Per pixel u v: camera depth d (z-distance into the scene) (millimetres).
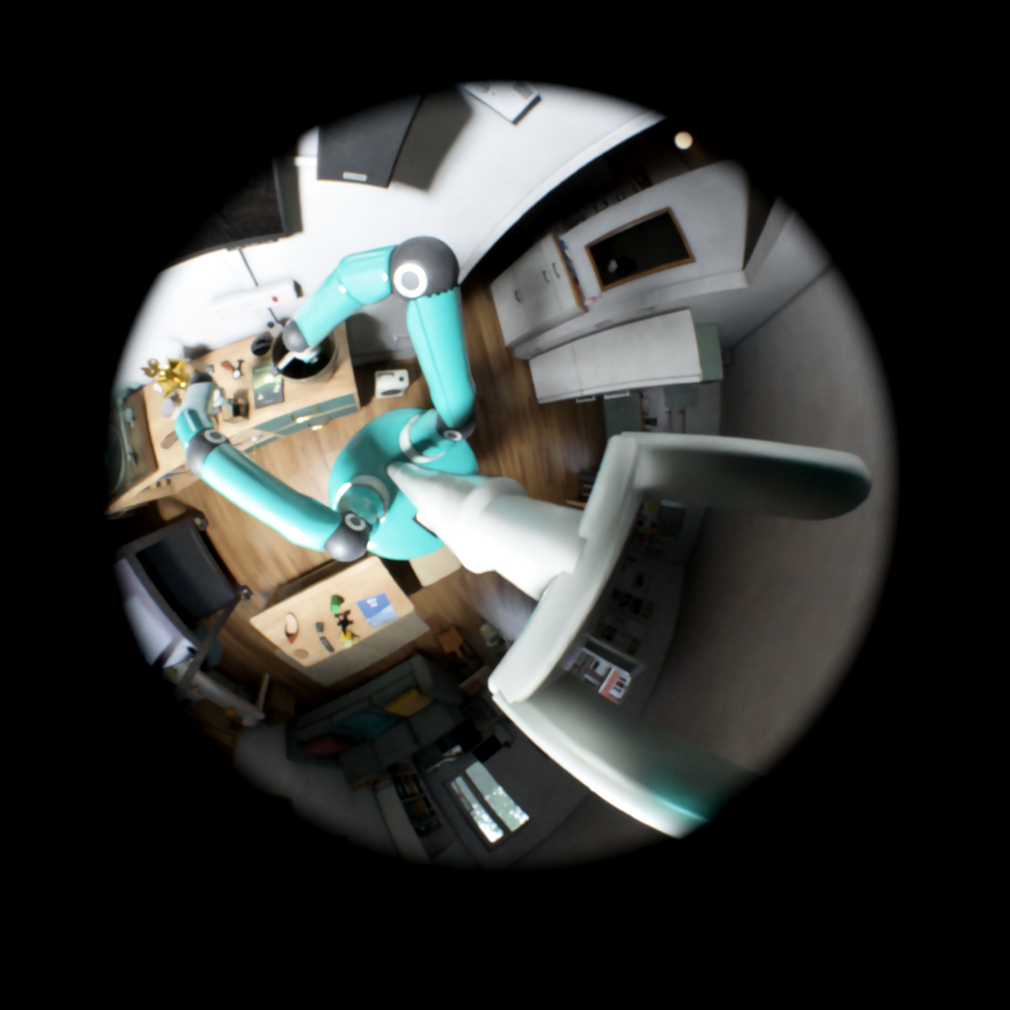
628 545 63
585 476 3236
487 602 2144
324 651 625
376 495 424
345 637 691
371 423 454
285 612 509
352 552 282
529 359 2117
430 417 465
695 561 2911
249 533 583
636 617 2973
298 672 632
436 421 424
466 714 1564
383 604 929
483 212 238
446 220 245
